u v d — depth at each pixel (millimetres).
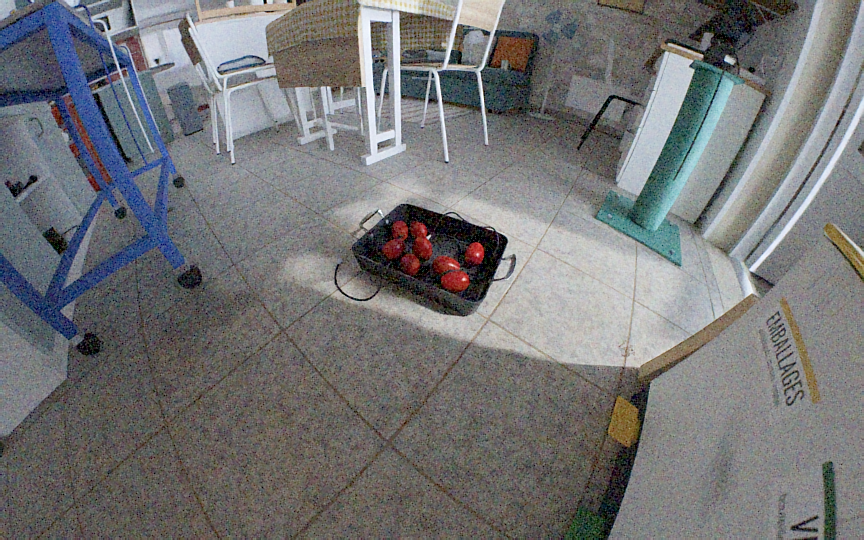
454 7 911
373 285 623
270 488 306
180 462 306
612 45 1011
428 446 370
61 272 374
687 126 527
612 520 217
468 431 386
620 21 1381
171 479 279
